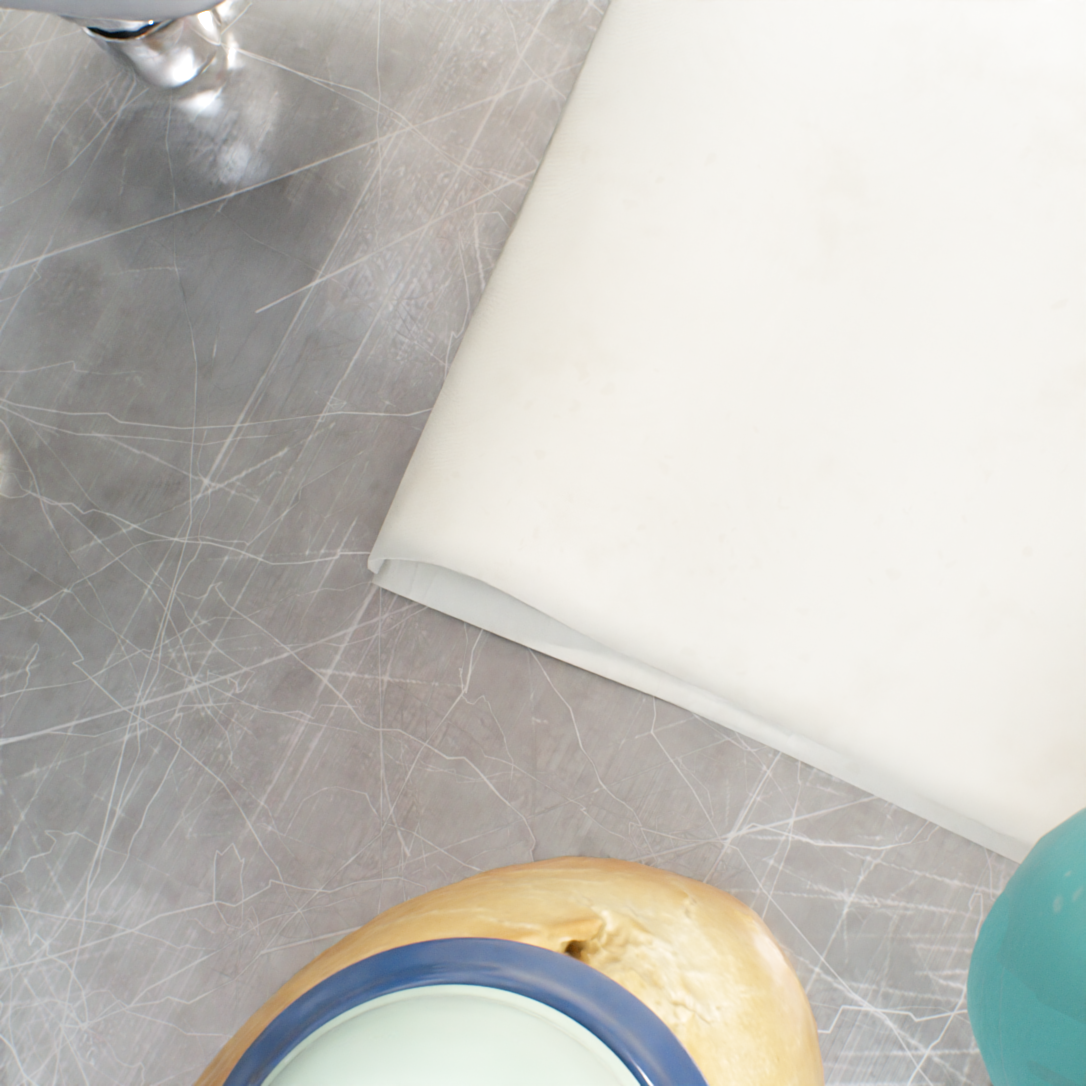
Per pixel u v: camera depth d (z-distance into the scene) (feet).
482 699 1.326
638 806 1.292
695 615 1.293
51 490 1.413
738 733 1.291
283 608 1.364
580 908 1.104
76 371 1.430
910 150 1.337
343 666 1.348
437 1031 0.931
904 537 1.282
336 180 1.426
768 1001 1.117
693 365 1.317
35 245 1.457
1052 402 1.287
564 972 1.035
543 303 1.322
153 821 1.348
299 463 1.385
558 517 1.284
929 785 1.245
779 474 1.305
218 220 1.436
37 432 1.425
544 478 1.283
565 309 1.315
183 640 1.372
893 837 1.260
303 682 1.351
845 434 1.305
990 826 1.233
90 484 1.409
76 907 1.345
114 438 1.414
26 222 1.462
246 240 1.428
